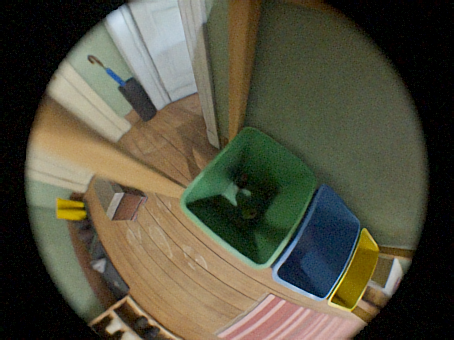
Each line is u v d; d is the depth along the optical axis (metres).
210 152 0.785
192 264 0.555
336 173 0.261
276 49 0.123
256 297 0.469
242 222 0.605
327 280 0.193
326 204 0.315
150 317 0.346
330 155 0.240
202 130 0.845
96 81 0.320
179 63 0.642
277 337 0.288
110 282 0.418
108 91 0.473
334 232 0.314
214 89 0.343
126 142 0.861
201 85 0.341
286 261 0.447
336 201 0.263
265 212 0.486
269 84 0.212
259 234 0.371
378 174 0.130
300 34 0.070
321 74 0.112
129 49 0.296
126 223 0.621
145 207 0.667
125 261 0.521
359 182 0.199
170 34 0.358
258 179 0.590
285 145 0.359
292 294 0.452
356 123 0.124
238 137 0.314
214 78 0.293
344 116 0.138
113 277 0.445
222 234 0.275
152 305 0.410
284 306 0.416
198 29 0.126
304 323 0.314
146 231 0.612
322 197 0.310
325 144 0.231
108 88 0.454
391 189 0.103
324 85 0.125
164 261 0.552
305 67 0.122
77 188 0.579
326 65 0.091
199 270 0.543
